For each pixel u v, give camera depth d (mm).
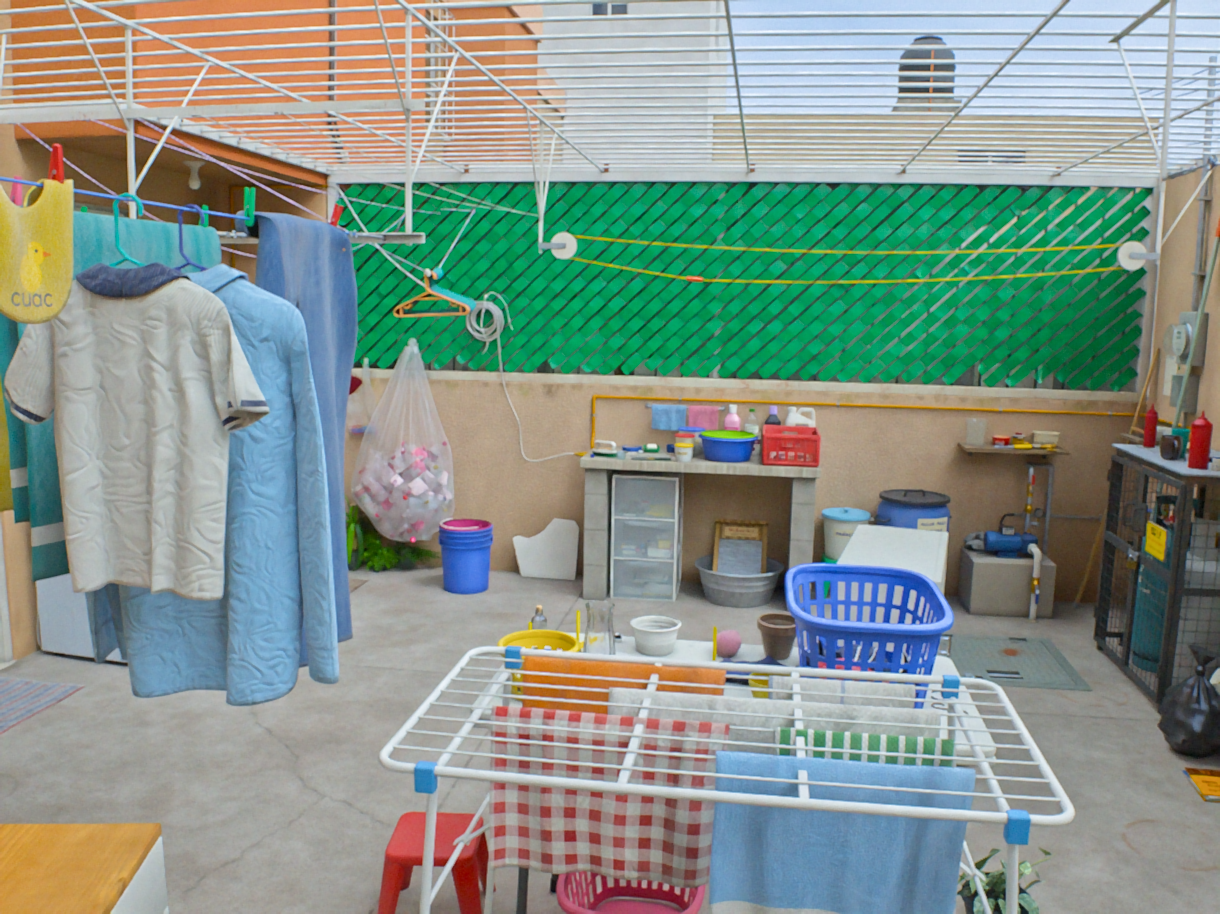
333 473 2259
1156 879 2757
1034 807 3187
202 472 1548
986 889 2438
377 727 3735
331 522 2259
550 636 2296
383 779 3322
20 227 1290
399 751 3537
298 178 5505
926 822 1480
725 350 5636
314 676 1760
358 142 6274
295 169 5450
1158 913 2592
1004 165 5038
